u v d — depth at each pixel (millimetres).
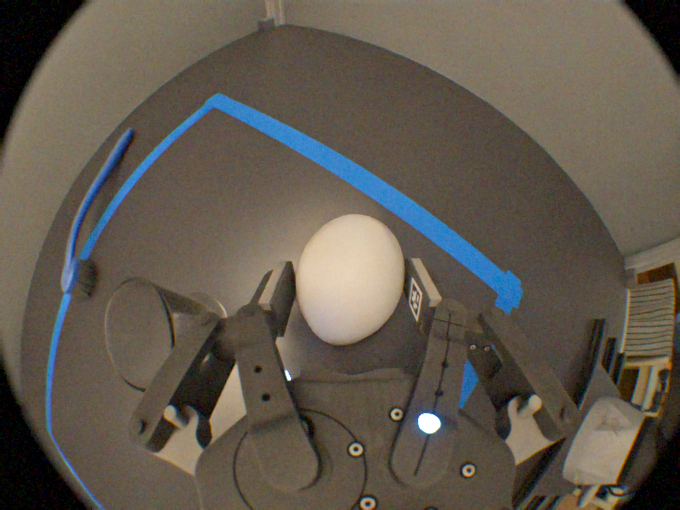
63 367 79
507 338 61
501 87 220
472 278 169
